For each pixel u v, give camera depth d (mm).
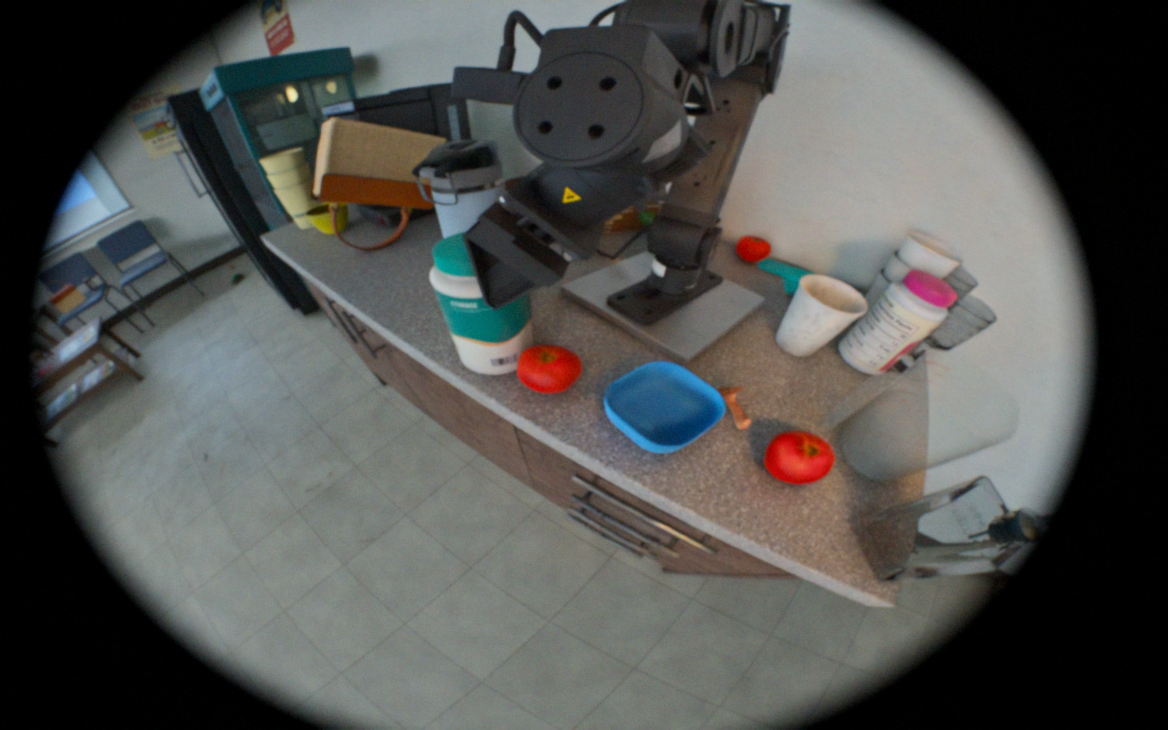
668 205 357
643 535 459
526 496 1092
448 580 861
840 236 505
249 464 1093
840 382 380
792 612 741
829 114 371
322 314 1806
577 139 116
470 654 685
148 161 1424
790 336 400
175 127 849
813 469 248
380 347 712
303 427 1249
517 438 591
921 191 362
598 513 489
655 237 381
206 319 1794
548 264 218
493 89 153
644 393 363
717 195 332
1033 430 405
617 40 86
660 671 645
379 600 787
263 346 1605
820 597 763
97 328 1137
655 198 191
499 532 993
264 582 761
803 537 244
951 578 698
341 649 643
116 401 1236
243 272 2241
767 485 286
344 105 459
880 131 341
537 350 345
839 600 742
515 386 377
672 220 366
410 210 607
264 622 656
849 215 469
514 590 849
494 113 731
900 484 270
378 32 661
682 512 281
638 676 637
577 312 473
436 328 447
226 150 946
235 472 1057
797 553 233
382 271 558
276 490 1028
